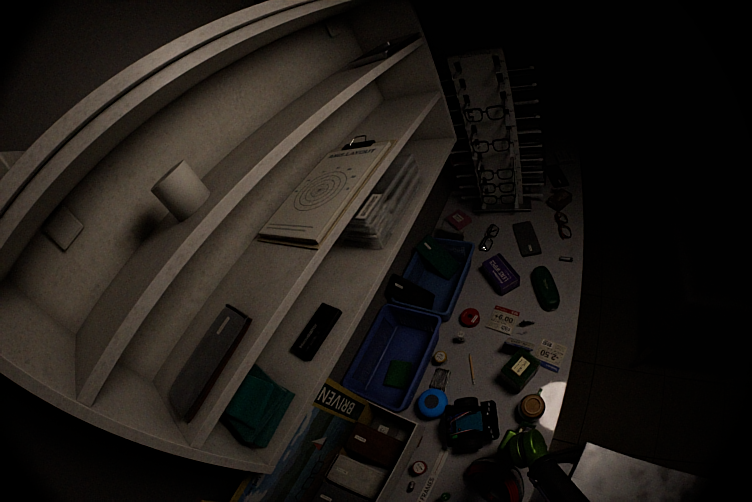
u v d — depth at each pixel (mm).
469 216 1184
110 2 220
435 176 723
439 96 707
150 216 369
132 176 335
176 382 335
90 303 297
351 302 543
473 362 780
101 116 169
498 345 780
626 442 856
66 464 222
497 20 1381
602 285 1457
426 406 699
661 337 786
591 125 1781
